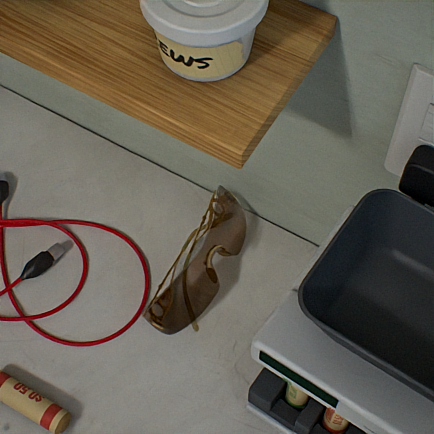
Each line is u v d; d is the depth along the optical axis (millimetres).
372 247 605
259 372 724
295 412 680
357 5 526
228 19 464
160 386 718
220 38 466
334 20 539
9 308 754
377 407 555
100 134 851
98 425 701
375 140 621
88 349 734
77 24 537
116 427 700
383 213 591
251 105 504
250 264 776
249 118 499
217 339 739
